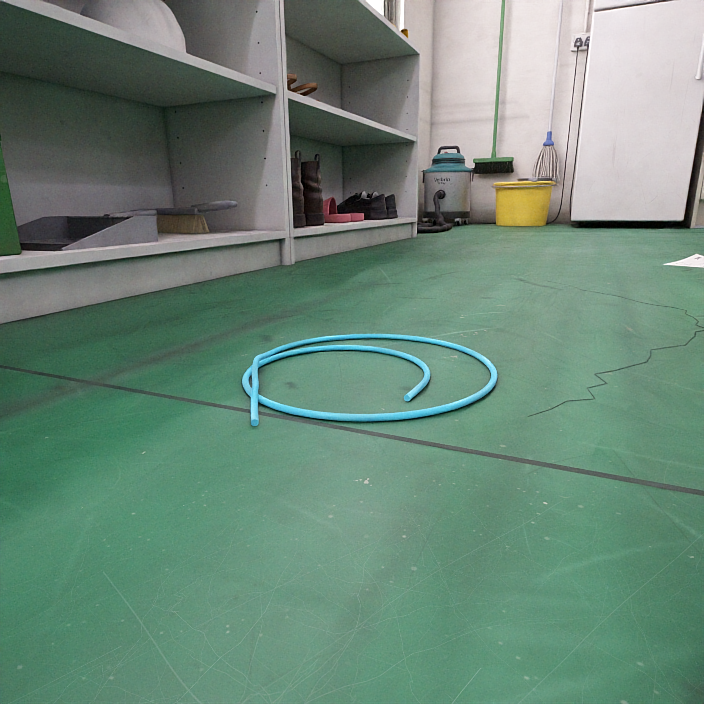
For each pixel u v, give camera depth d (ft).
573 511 0.859
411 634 0.619
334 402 1.344
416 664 0.579
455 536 0.799
